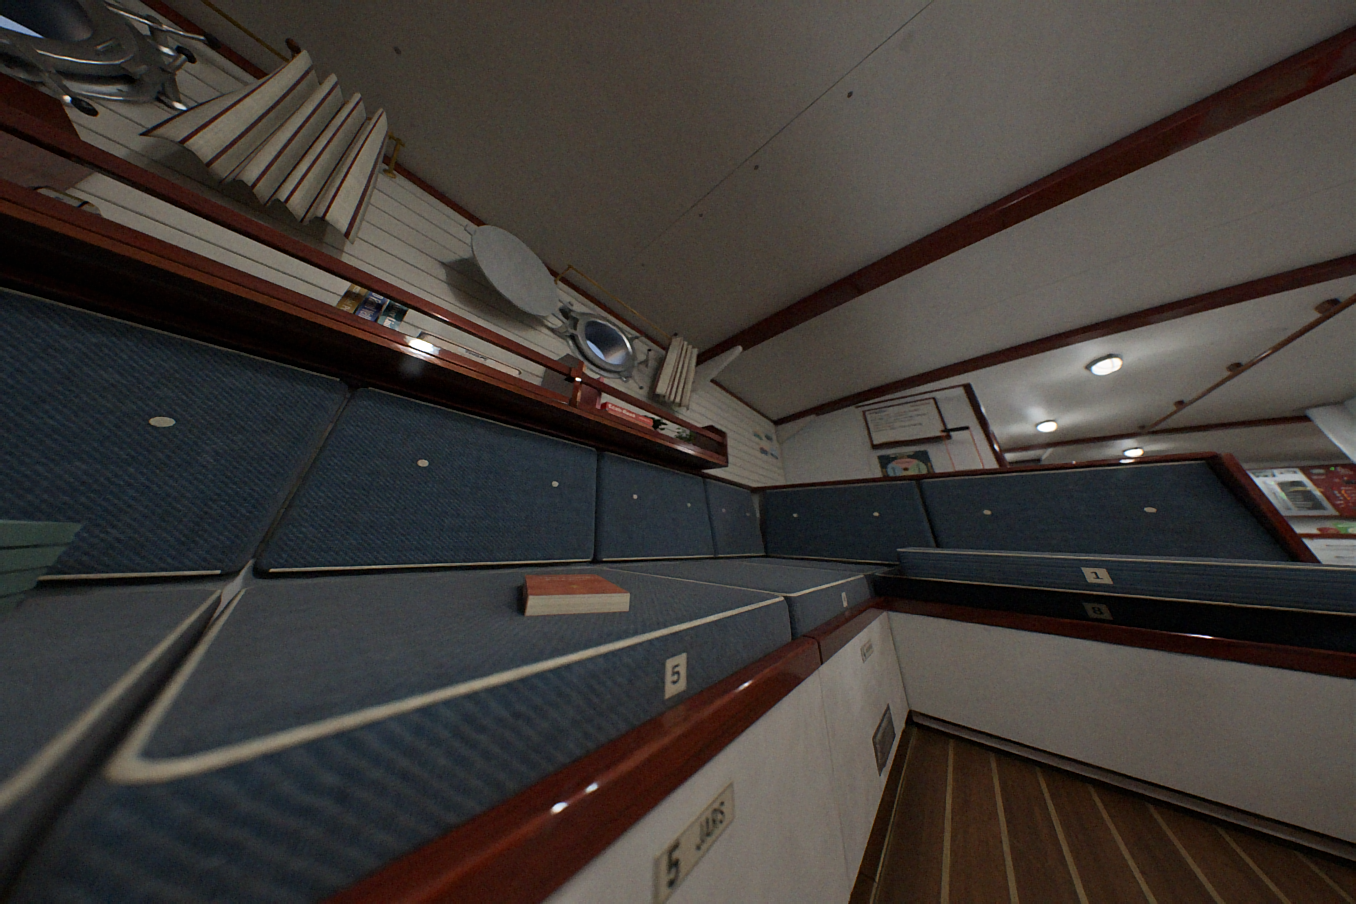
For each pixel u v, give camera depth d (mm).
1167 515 896
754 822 276
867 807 454
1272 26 674
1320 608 498
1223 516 841
